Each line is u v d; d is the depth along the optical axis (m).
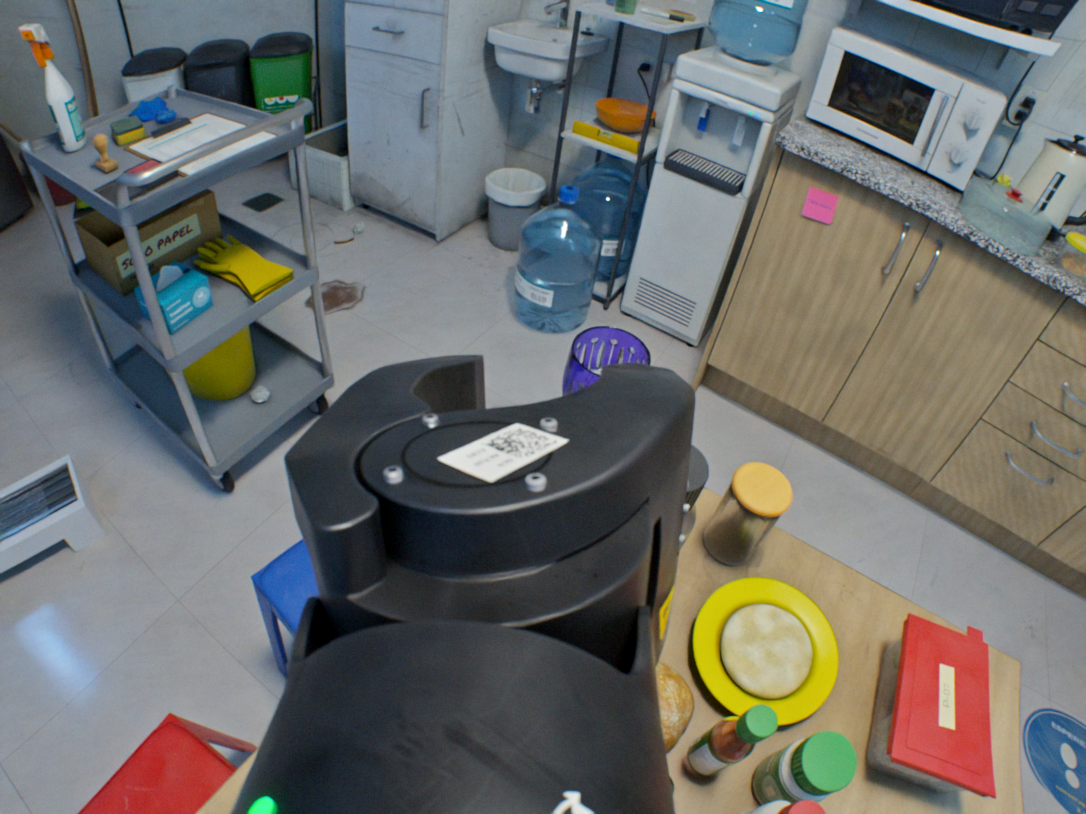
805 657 0.572
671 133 1.695
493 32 1.821
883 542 1.604
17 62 2.174
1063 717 1.229
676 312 2.037
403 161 2.200
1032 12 0.974
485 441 0.115
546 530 0.097
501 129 2.344
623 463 0.107
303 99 1.043
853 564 1.545
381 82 2.024
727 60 1.509
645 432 0.119
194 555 1.357
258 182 2.663
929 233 1.221
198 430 1.253
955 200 1.223
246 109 1.179
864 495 1.724
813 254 1.438
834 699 0.557
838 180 1.289
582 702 0.073
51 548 1.284
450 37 1.807
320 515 0.090
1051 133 1.297
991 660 0.589
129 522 1.384
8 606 1.156
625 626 0.102
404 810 0.052
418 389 0.150
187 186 0.944
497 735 0.063
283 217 2.450
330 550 0.088
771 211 1.439
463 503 0.094
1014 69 1.269
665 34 1.494
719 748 0.443
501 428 0.121
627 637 0.104
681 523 0.156
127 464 1.506
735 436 1.839
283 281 1.313
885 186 1.194
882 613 0.634
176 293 1.151
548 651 0.079
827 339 1.547
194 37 2.360
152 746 0.675
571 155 2.319
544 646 0.079
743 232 1.854
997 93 1.109
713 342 1.771
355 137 2.260
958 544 1.616
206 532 1.407
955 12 1.274
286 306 2.039
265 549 1.402
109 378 1.715
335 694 0.070
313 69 2.675
